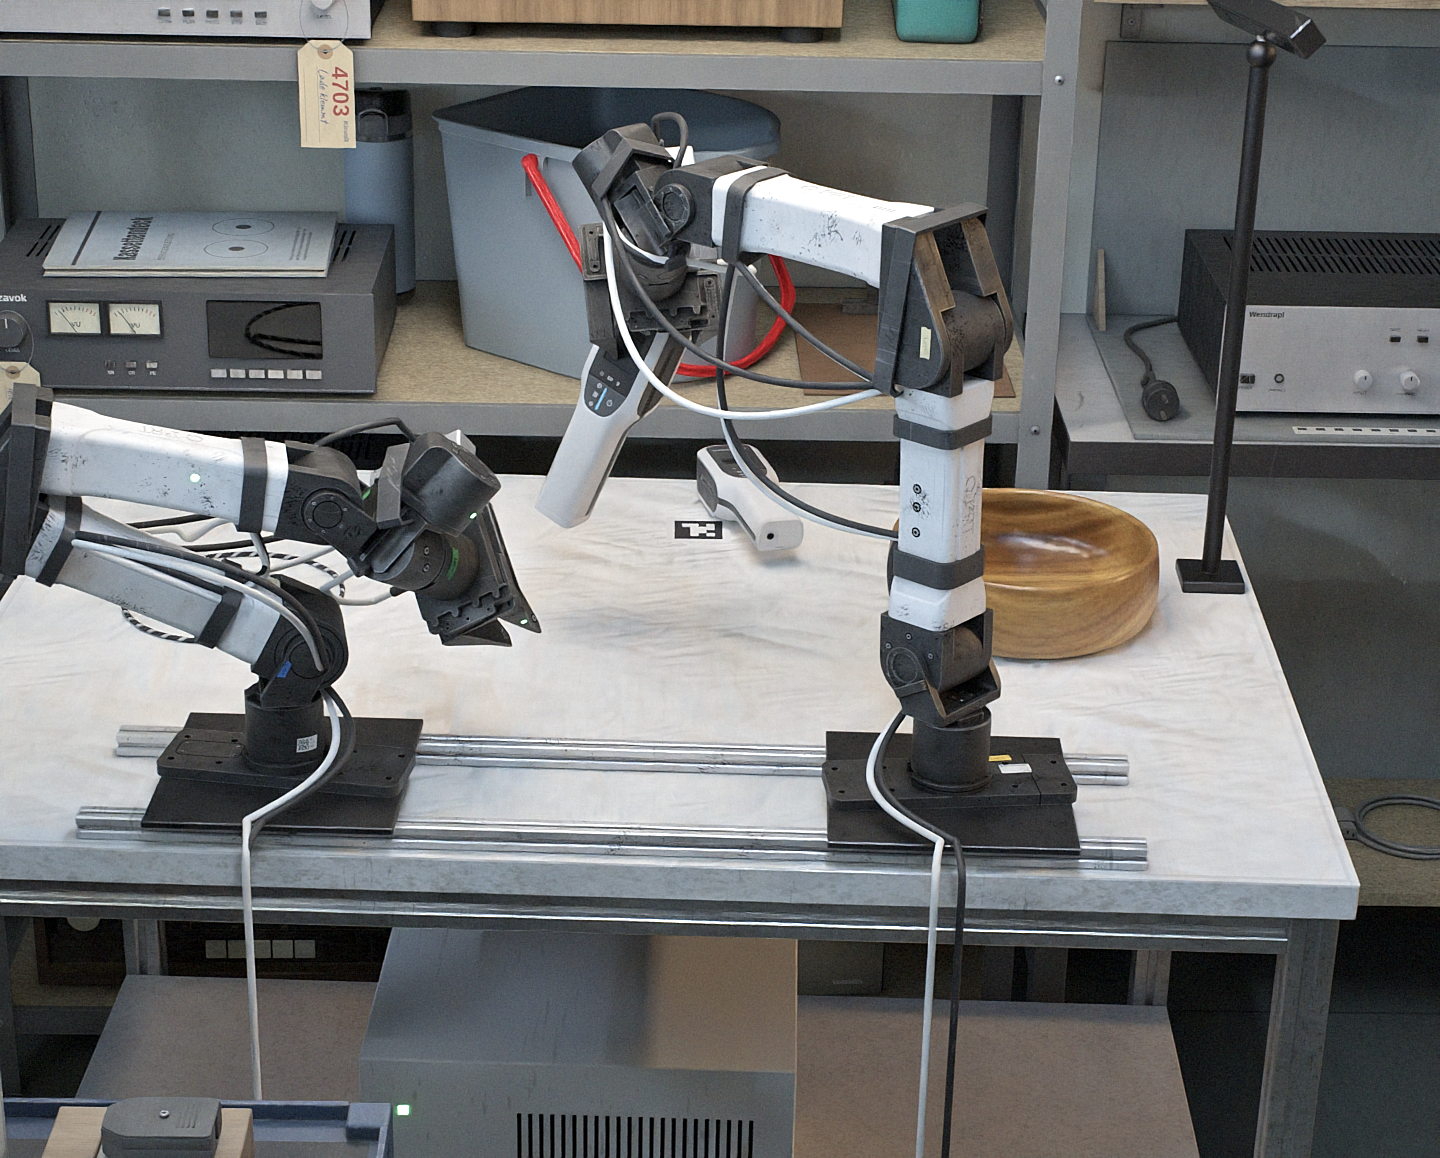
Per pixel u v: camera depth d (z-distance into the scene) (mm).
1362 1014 3609
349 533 2190
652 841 2231
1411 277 3170
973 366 2162
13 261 3064
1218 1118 3387
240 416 3032
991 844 2213
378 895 2253
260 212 3208
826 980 3379
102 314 2980
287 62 2878
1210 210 3386
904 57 2895
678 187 2247
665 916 2263
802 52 2903
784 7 2908
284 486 2171
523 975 2693
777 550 2815
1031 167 3392
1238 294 2639
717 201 2233
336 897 2255
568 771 2367
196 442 2169
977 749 2257
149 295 2976
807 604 2695
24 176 3374
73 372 3010
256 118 3353
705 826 2242
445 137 3106
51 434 2120
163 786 2270
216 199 3393
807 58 2885
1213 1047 3530
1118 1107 2991
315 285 3011
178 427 3035
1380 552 3603
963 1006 3167
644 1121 2578
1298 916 2233
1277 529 3588
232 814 2229
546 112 3251
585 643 2602
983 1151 2911
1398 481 3564
